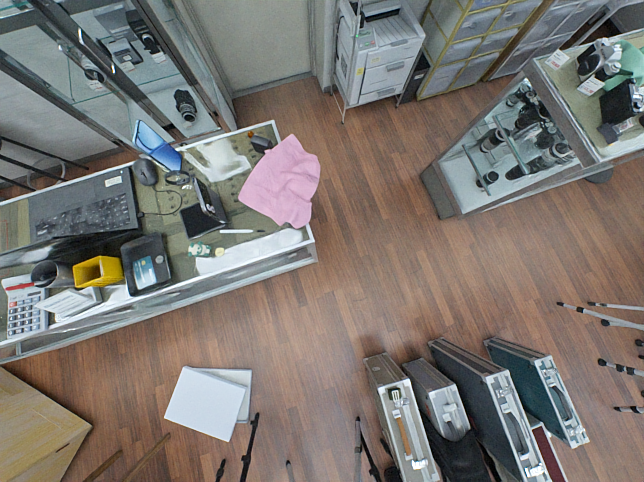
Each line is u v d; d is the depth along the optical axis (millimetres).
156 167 669
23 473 982
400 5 1266
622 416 1324
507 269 1510
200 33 1297
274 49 1579
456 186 1376
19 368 1385
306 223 618
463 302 1466
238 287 1387
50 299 518
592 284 1488
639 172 1659
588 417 1325
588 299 1468
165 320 1446
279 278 1500
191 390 1314
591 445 1294
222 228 630
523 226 1572
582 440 994
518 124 939
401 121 1749
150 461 1283
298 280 1498
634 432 1306
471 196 1362
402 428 958
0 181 1572
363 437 1229
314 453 1292
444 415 1017
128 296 591
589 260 1522
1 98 1114
